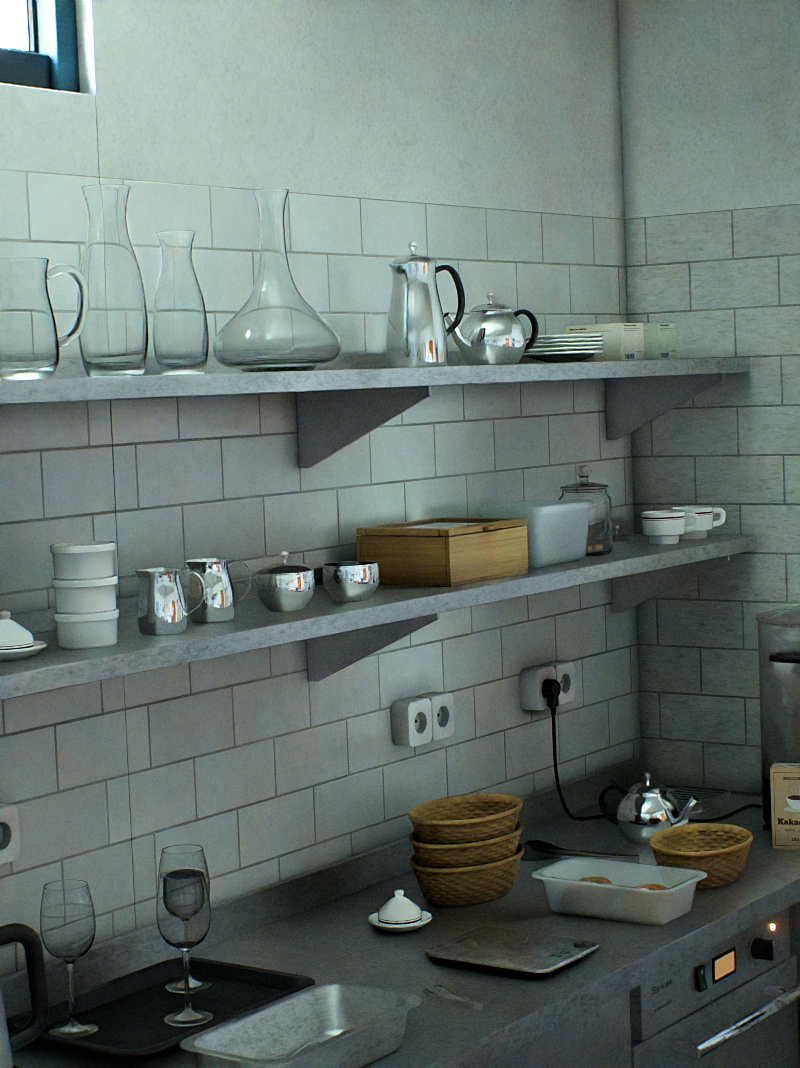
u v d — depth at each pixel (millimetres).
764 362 4240
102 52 3121
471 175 3929
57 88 3092
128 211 3170
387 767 3731
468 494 3933
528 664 4112
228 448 3366
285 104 3475
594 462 4311
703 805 4167
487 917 3426
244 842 3410
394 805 3750
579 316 4256
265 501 3444
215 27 3329
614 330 3956
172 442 3257
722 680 4354
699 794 4250
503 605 4036
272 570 3146
